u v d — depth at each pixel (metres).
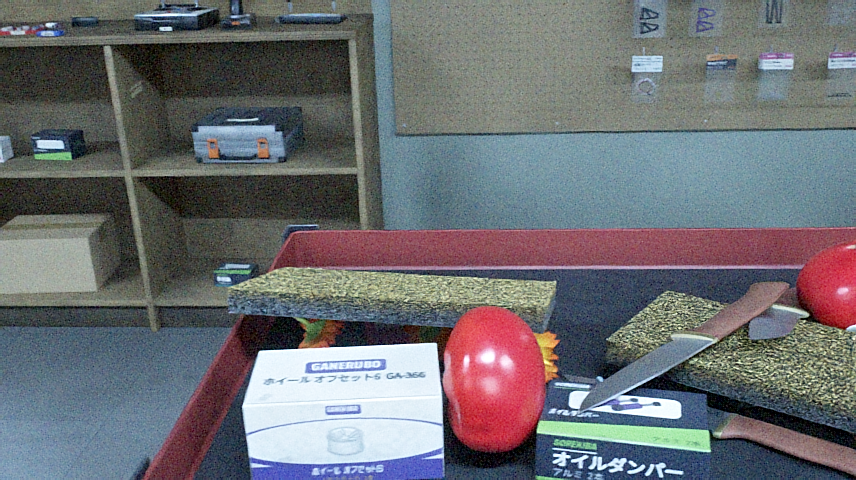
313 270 0.791
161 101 2.576
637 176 2.615
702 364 0.645
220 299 2.496
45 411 2.155
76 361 2.388
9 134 2.685
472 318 0.580
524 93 2.523
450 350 0.581
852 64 2.361
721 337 0.658
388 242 0.926
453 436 0.641
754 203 2.621
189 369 2.327
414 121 2.576
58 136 2.455
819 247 0.895
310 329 0.732
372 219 2.469
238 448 0.636
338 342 0.783
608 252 0.913
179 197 2.719
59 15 2.538
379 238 0.925
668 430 0.570
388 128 2.612
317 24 2.290
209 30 2.250
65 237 2.523
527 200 2.666
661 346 0.667
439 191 2.675
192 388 2.235
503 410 0.559
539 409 0.585
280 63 2.546
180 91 2.598
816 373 0.626
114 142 2.647
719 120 2.514
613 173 2.616
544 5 2.428
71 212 2.769
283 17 2.304
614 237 0.907
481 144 2.611
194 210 2.738
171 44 2.547
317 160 2.391
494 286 0.725
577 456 0.572
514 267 0.925
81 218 2.673
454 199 2.681
